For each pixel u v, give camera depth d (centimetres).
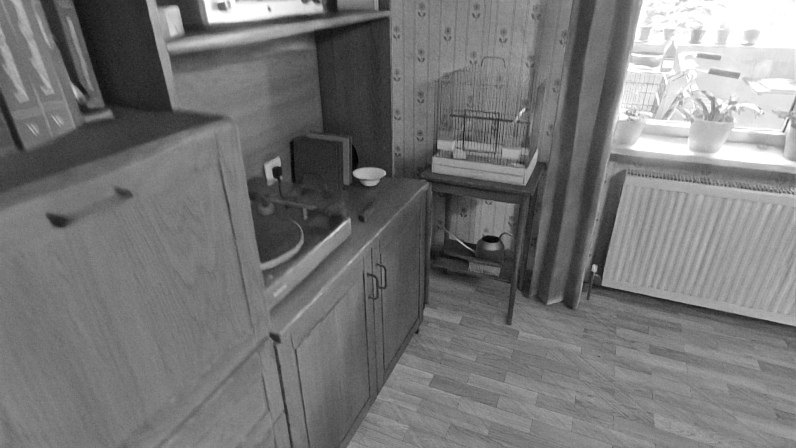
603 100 191.9
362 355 159.0
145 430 77.5
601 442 171.4
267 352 106.2
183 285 80.0
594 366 204.5
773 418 180.4
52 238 58.9
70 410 65.3
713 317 230.5
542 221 224.2
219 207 84.6
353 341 149.9
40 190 57.6
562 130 204.5
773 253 198.7
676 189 202.2
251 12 112.6
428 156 255.7
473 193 206.5
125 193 63.3
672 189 202.9
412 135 254.1
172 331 79.6
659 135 215.0
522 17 208.2
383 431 176.2
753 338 219.6
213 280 86.5
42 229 57.2
